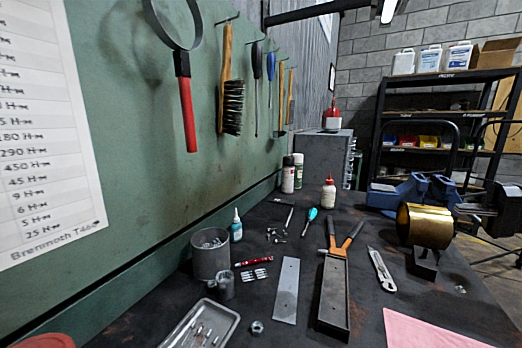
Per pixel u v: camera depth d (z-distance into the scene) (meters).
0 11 0.219
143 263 0.433
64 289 0.299
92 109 0.304
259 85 0.782
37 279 0.271
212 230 0.556
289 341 0.354
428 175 2.555
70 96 0.279
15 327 0.257
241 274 0.505
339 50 2.930
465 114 2.028
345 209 0.874
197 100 0.497
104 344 0.349
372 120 2.931
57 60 0.263
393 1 0.536
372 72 2.806
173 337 0.351
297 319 0.393
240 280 0.488
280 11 0.998
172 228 0.472
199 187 0.539
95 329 0.361
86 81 0.294
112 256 0.356
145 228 0.408
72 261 0.304
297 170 1.102
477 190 2.112
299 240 0.650
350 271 0.517
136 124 0.367
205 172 0.554
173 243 0.503
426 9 2.428
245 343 0.351
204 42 0.495
